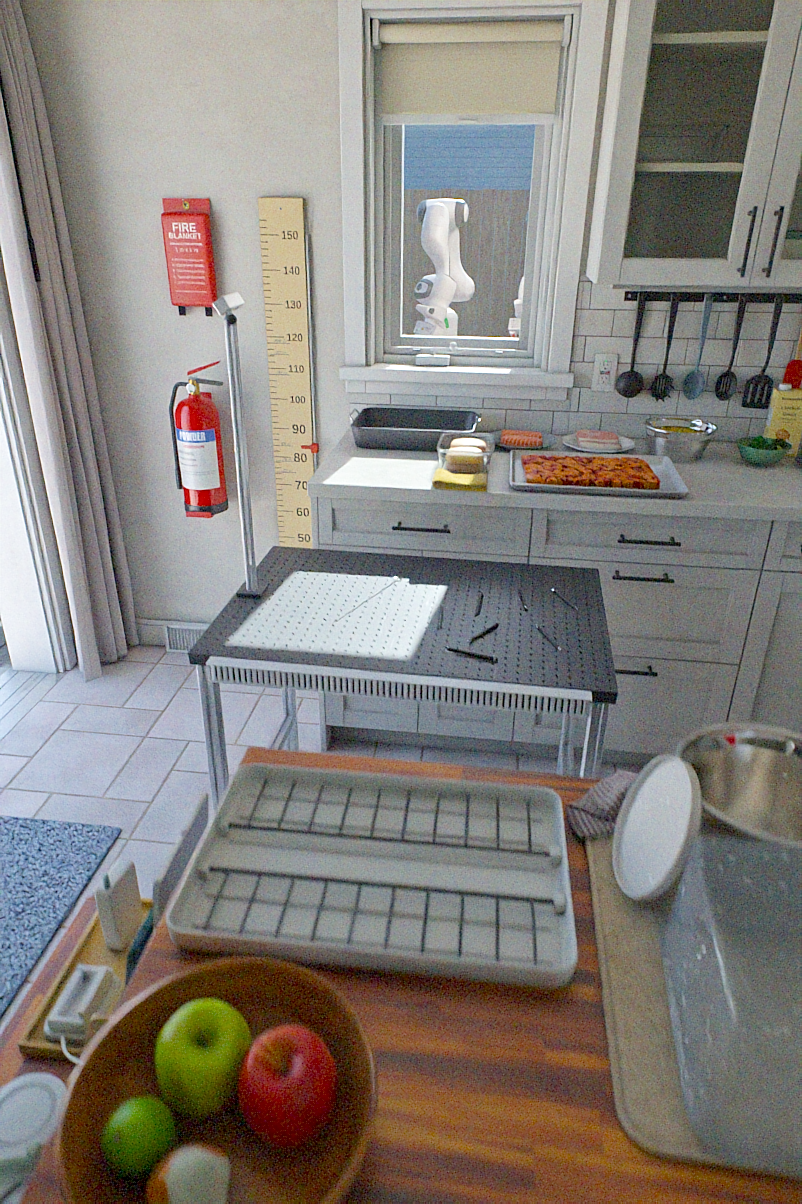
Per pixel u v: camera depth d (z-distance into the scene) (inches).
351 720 98.85
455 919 32.13
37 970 72.47
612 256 81.68
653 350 97.31
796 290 82.96
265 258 98.38
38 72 93.56
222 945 30.50
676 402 99.60
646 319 95.92
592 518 83.42
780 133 75.43
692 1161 24.38
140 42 90.85
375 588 76.84
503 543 85.95
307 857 35.24
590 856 35.32
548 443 97.47
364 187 94.09
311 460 108.95
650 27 73.26
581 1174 24.07
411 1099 25.97
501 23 86.16
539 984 29.45
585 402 101.05
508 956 30.54
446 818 37.57
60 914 77.57
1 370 99.26
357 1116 24.11
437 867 34.78
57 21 91.09
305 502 111.76
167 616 123.87
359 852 35.38
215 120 93.18
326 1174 23.22
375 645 66.79
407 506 85.57
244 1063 24.07
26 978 71.61
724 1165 24.27
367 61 88.67
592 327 97.09
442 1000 29.16
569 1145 24.78
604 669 63.65
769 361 96.17
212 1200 22.06
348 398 105.19
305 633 68.56
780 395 92.40
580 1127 25.26
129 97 93.37
